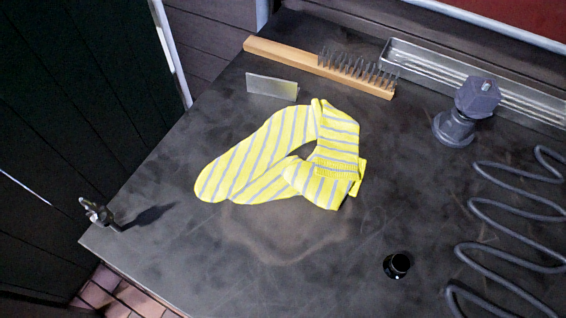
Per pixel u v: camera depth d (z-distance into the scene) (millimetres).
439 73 534
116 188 1080
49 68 686
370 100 501
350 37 584
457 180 427
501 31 481
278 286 354
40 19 623
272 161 435
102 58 811
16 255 792
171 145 454
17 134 676
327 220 396
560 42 455
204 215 399
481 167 438
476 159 445
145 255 371
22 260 816
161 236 383
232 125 473
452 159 445
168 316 1063
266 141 455
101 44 790
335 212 402
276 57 538
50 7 631
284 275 361
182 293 349
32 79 660
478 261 368
